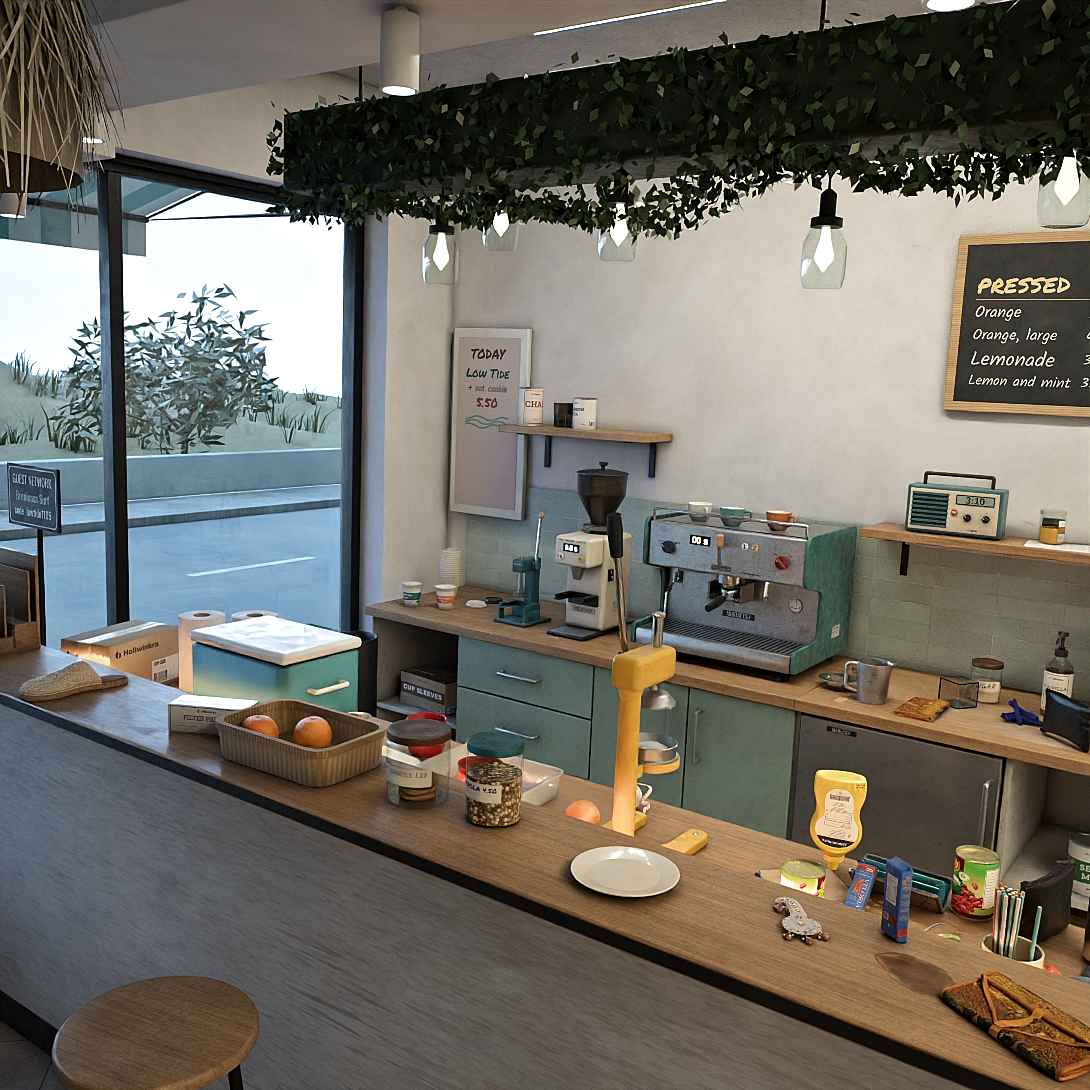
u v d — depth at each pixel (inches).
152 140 133.18
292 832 85.71
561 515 172.78
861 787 80.10
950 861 118.65
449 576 174.13
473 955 75.57
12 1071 109.46
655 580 163.83
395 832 71.74
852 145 79.79
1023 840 124.98
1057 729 114.55
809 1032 60.98
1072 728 112.61
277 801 76.53
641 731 140.39
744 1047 63.56
